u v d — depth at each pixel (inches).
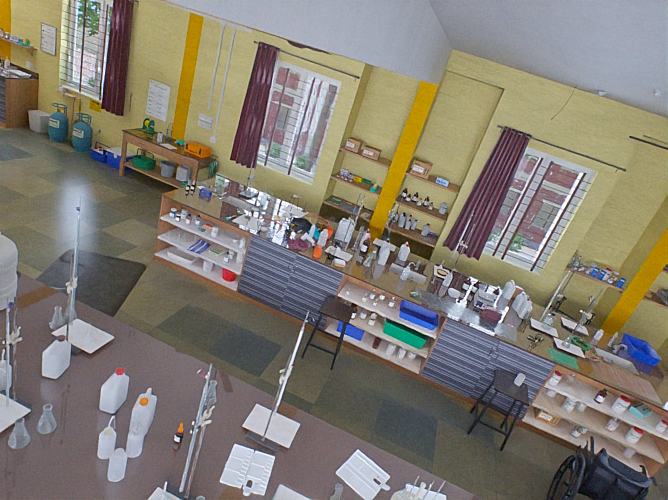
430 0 119.36
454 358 190.13
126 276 201.14
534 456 177.07
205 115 292.88
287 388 169.31
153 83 297.83
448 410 186.35
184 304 196.52
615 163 234.15
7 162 268.67
